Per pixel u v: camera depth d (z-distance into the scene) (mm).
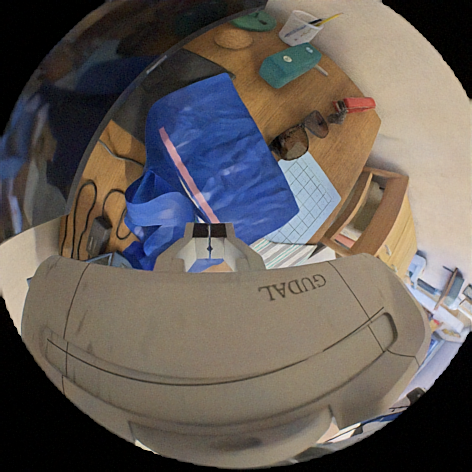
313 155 297
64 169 98
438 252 403
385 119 303
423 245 542
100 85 75
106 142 214
